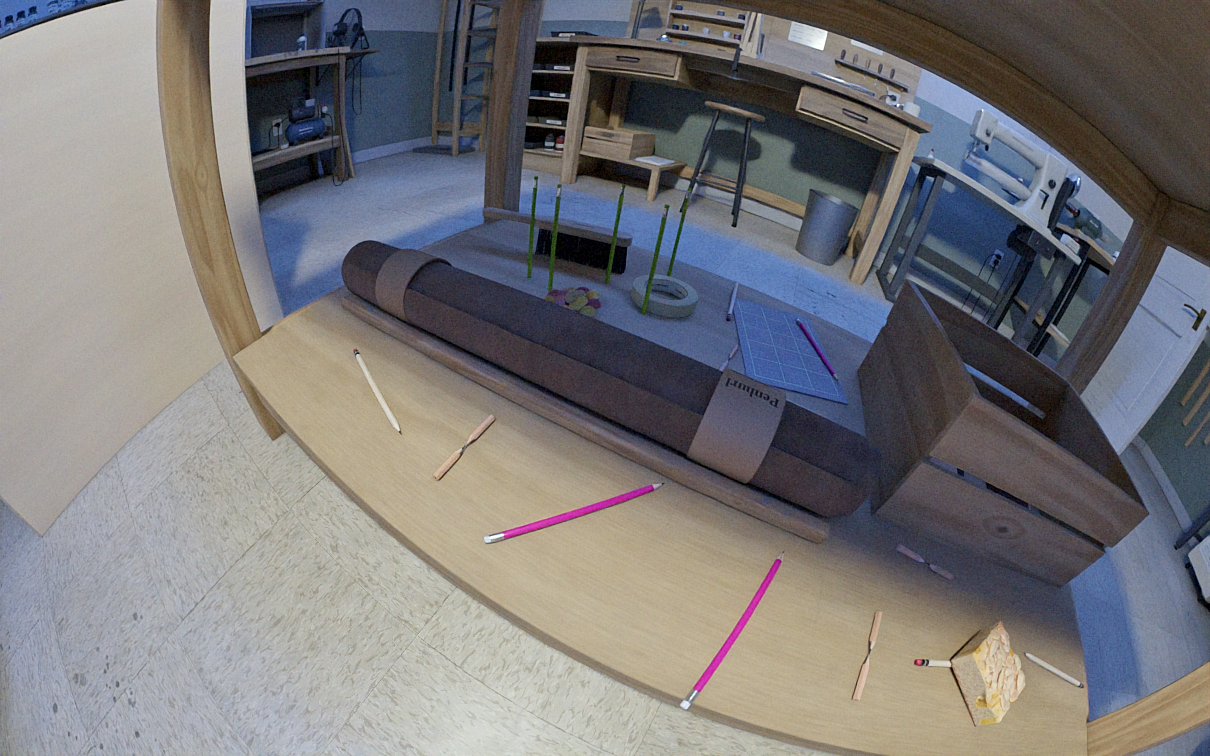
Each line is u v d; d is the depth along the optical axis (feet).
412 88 7.926
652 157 6.920
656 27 5.847
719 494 1.295
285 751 0.738
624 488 1.310
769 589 1.087
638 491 1.281
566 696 1.266
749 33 4.061
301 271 3.336
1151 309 2.636
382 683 1.122
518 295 1.512
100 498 1.000
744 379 1.296
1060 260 3.398
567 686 1.299
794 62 5.278
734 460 1.237
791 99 5.697
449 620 1.410
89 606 0.572
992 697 0.648
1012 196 4.201
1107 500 0.746
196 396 1.862
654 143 7.537
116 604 0.705
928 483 1.148
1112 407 3.564
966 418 0.962
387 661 1.199
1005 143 3.372
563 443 1.413
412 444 1.283
